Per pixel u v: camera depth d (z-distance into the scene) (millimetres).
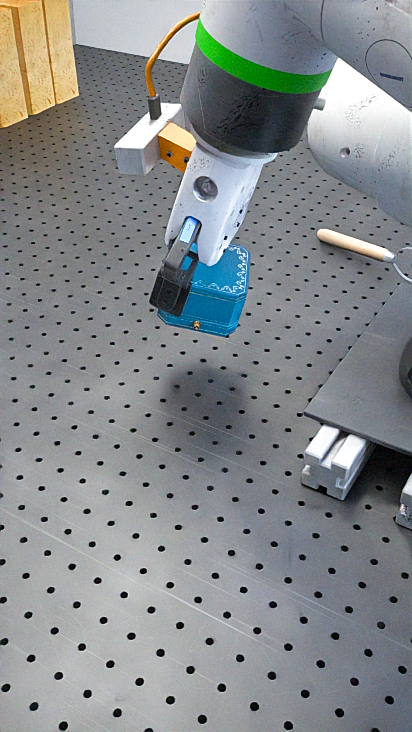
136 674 518
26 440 701
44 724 491
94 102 1430
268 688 510
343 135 658
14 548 603
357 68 463
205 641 540
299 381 768
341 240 967
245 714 496
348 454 628
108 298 892
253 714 496
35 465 676
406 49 414
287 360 796
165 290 658
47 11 1324
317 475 639
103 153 1236
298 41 497
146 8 1598
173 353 806
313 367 786
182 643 536
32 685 512
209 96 540
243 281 689
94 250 982
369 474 666
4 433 709
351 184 693
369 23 426
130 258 966
